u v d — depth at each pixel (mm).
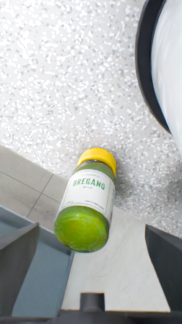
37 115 297
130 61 256
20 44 264
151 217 342
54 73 272
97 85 271
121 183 324
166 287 172
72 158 317
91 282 1154
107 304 935
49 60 267
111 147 303
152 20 221
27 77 278
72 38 254
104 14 240
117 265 1013
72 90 278
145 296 762
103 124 291
